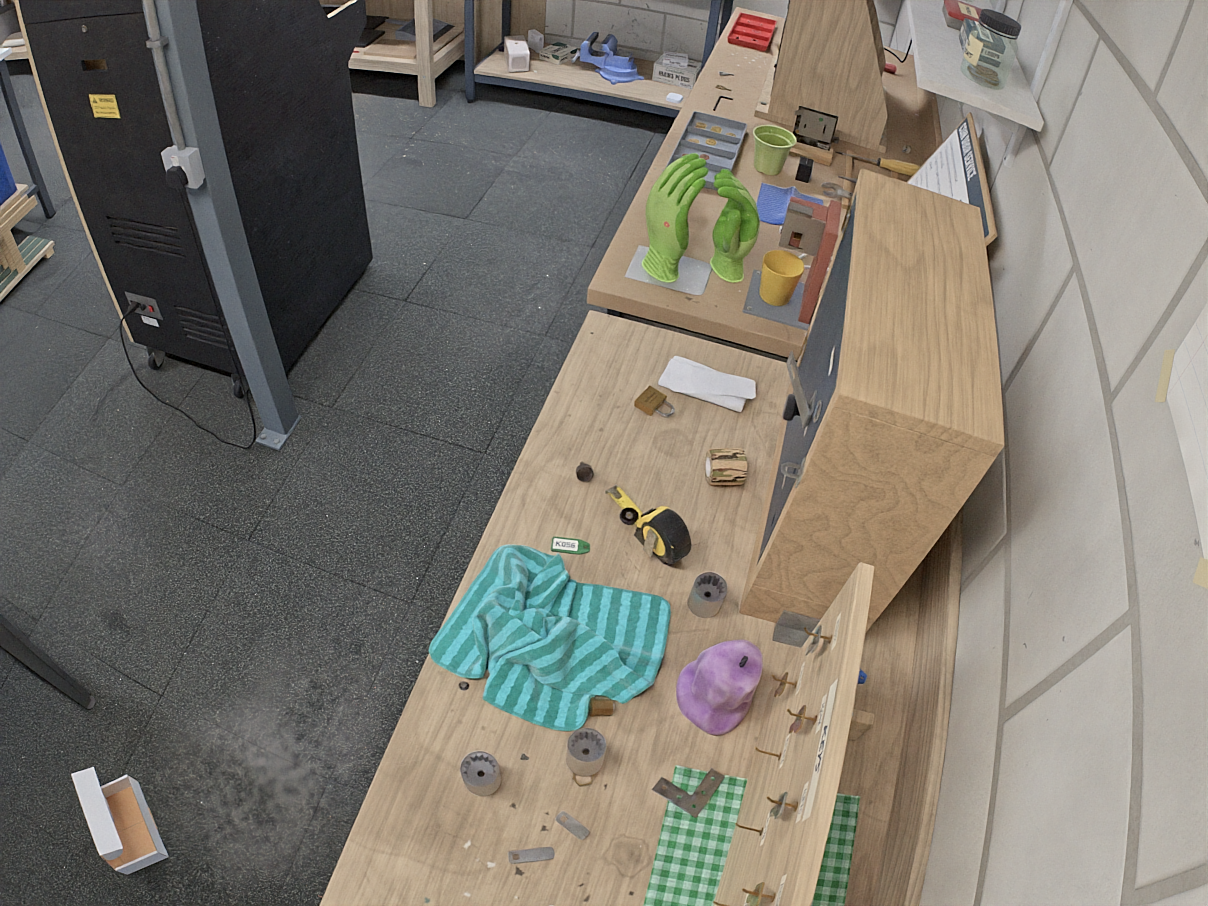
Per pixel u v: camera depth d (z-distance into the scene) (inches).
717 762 33.66
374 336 97.81
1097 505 23.64
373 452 86.72
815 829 20.25
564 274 107.19
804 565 33.71
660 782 32.73
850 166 64.96
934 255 31.20
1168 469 19.17
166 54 49.40
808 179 62.74
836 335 30.24
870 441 26.85
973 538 35.76
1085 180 29.65
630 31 135.16
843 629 25.17
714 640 37.49
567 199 118.47
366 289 103.22
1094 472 24.49
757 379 48.31
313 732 66.61
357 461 85.81
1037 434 30.91
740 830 30.23
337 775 64.35
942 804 28.40
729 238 49.44
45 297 100.35
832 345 30.75
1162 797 14.42
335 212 91.39
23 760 59.39
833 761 21.58
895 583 32.75
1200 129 18.99
